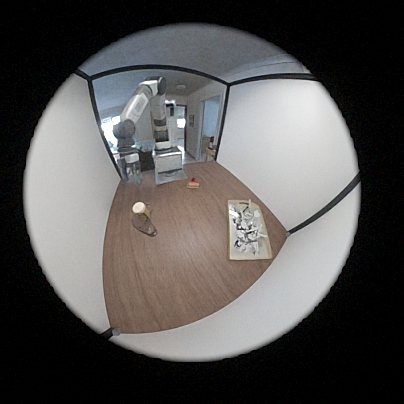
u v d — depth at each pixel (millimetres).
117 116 2065
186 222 491
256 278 245
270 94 241
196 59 414
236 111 571
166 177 781
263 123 413
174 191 674
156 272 282
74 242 137
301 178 292
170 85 1255
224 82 420
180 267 313
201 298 209
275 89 190
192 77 924
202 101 1630
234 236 424
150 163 1498
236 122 634
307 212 267
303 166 263
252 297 151
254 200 646
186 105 2317
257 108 389
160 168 679
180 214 529
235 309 133
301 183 297
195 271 302
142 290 207
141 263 299
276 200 501
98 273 177
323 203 165
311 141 171
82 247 167
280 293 87
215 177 852
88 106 184
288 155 340
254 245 352
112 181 595
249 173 713
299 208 324
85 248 181
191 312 160
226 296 207
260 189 636
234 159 844
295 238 280
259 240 382
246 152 673
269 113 332
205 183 769
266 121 384
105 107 1412
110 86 580
